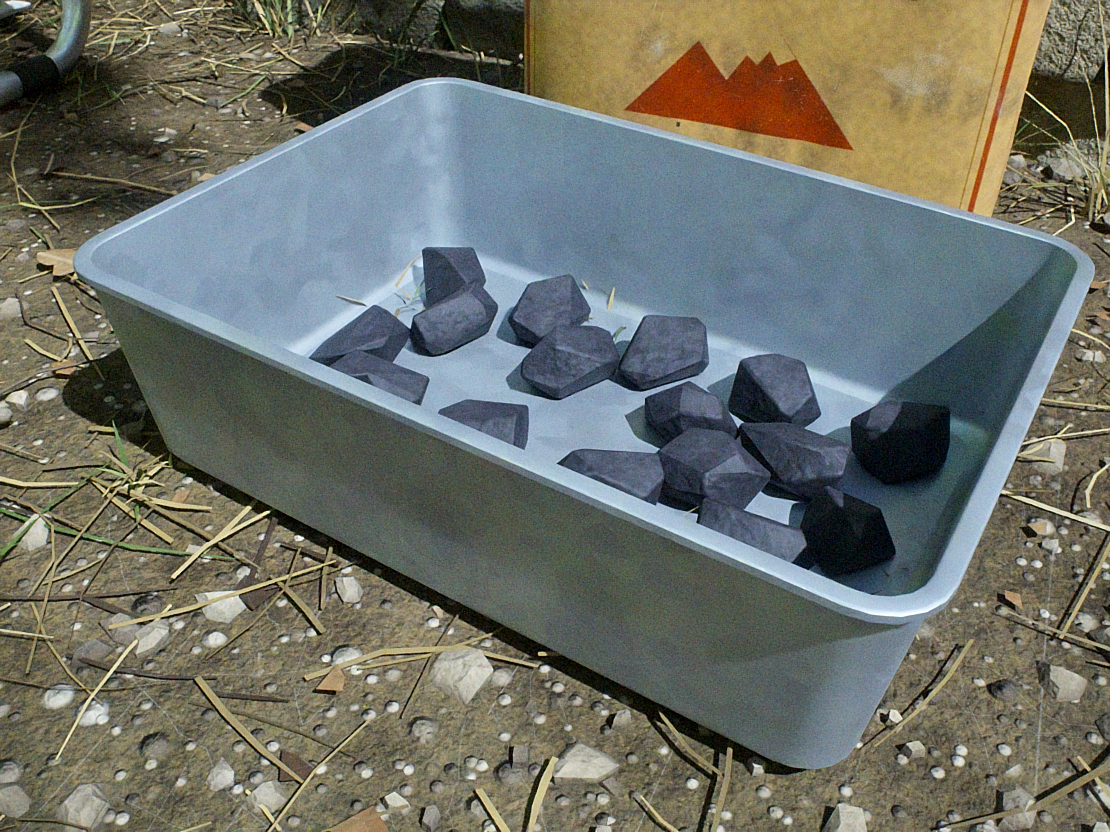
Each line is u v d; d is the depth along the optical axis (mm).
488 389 514
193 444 449
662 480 434
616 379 523
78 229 652
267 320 516
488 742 370
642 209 542
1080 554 448
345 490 400
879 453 460
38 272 611
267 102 819
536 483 330
